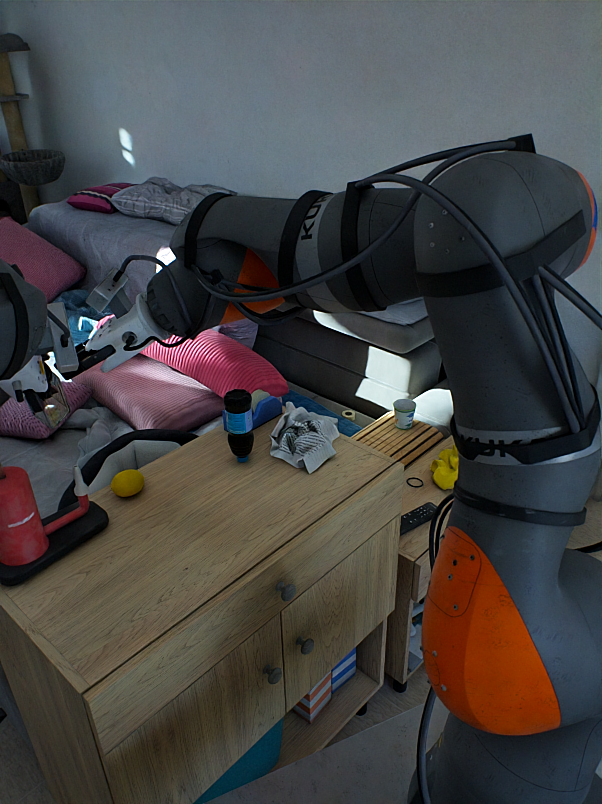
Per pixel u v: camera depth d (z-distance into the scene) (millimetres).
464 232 550
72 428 2391
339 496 1359
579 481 616
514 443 612
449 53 2374
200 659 1140
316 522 1295
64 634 1076
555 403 597
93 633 1076
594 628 630
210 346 2342
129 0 3419
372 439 2074
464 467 665
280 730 1574
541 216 556
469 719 651
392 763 960
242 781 1530
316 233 719
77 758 1192
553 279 549
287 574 1252
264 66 2977
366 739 992
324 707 1770
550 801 728
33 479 2137
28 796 1710
